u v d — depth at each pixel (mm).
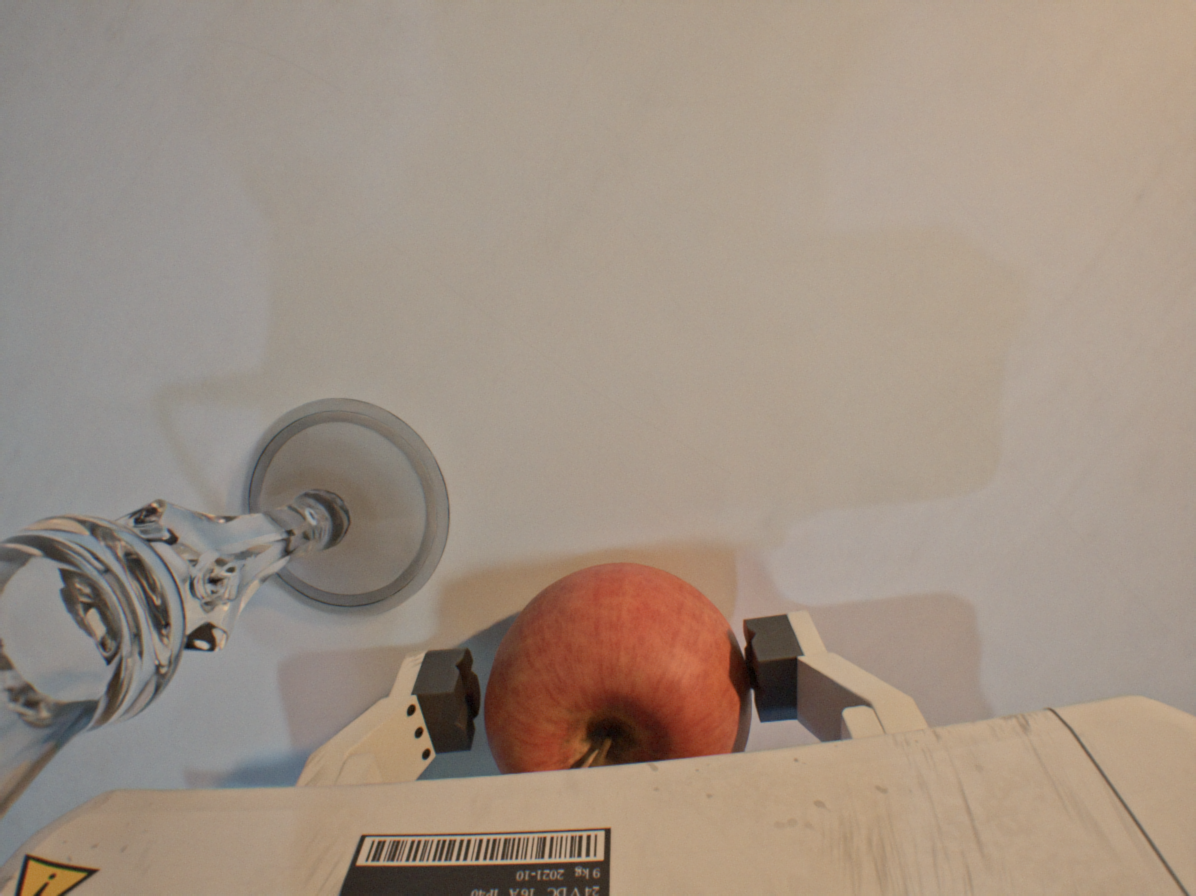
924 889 79
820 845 88
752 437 181
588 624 140
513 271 182
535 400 185
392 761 135
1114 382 172
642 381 182
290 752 201
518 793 103
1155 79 164
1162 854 77
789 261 176
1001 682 182
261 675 200
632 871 88
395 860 93
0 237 194
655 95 175
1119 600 177
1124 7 163
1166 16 162
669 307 180
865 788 95
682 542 186
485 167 180
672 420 183
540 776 106
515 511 188
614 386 183
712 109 174
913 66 169
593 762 131
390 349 187
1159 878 74
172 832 101
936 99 170
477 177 181
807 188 174
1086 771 90
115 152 188
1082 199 169
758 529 184
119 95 187
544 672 137
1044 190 169
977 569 180
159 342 192
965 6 167
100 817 104
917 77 169
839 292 176
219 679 201
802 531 183
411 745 140
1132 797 85
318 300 187
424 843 95
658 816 96
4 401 199
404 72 180
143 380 194
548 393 185
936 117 170
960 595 181
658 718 133
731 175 176
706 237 178
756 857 88
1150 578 176
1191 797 83
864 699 121
